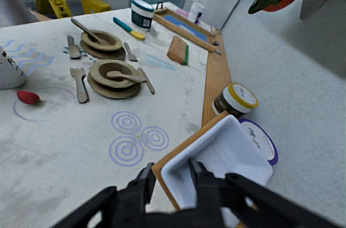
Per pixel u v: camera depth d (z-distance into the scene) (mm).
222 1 1283
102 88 263
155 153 232
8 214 130
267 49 452
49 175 160
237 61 654
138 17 517
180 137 277
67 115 214
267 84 375
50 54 281
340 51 234
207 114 367
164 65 448
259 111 358
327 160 188
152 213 56
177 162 103
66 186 160
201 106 380
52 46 298
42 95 218
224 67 690
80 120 217
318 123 218
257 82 424
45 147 176
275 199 53
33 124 187
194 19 1029
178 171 125
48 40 305
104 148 204
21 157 160
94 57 330
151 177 106
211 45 747
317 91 241
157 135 257
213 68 616
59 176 163
